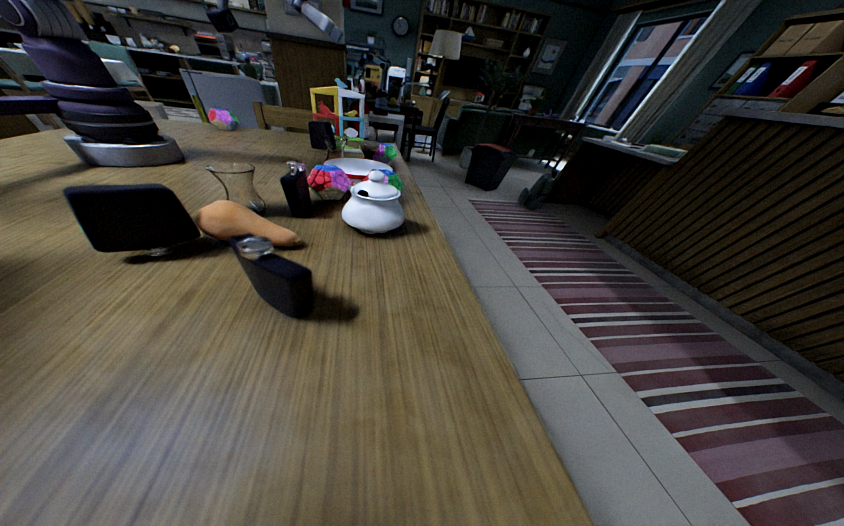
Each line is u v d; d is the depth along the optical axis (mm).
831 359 1080
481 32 4593
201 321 240
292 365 216
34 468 147
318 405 193
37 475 145
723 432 902
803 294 1141
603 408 926
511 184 3152
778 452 867
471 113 3456
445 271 353
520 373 1002
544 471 176
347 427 183
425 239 419
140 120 494
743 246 1321
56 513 134
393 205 376
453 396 211
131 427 168
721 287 1408
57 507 136
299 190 382
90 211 241
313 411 189
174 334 226
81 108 441
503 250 1782
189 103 4546
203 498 145
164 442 164
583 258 1817
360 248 374
